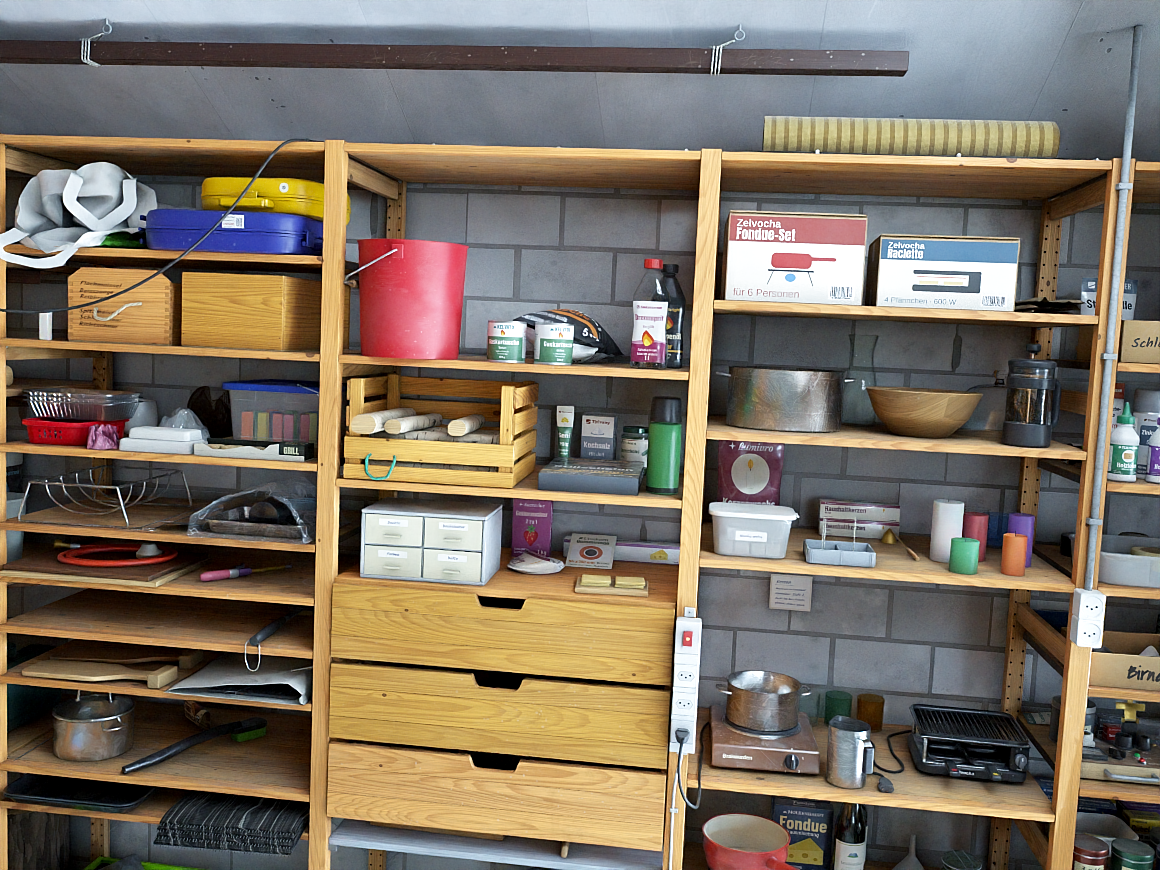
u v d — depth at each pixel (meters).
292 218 2.485
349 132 2.821
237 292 2.527
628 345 2.925
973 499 2.842
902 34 2.292
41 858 3.047
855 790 2.452
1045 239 2.728
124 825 3.241
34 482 2.638
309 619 2.838
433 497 3.031
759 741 2.557
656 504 2.427
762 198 2.848
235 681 2.600
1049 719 2.755
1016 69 2.358
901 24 2.264
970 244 2.335
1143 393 2.402
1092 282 2.629
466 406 2.814
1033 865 2.903
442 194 2.956
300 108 2.743
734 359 2.892
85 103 2.813
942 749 2.620
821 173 2.470
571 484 2.477
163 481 3.131
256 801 2.699
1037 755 2.876
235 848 2.530
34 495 3.188
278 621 2.709
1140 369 2.271
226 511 2.726
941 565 2.472
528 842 2.632
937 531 2.511
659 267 2.457
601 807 2.492
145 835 3.234
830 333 2.854
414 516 2.728
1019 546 2.381
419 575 2.544
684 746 2.422
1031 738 2.683
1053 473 2.810
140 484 3.141
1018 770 2.521
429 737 2.532
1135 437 2.317
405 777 2.548
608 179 2.718
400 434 2.548
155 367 3.106
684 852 2.932
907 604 2.887
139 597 2.982
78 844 3.266
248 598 2.572
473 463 2.485
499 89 2.595
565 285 2.934
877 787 2.474
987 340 2.804
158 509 2.912
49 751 2.781
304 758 2.810
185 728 2.978
